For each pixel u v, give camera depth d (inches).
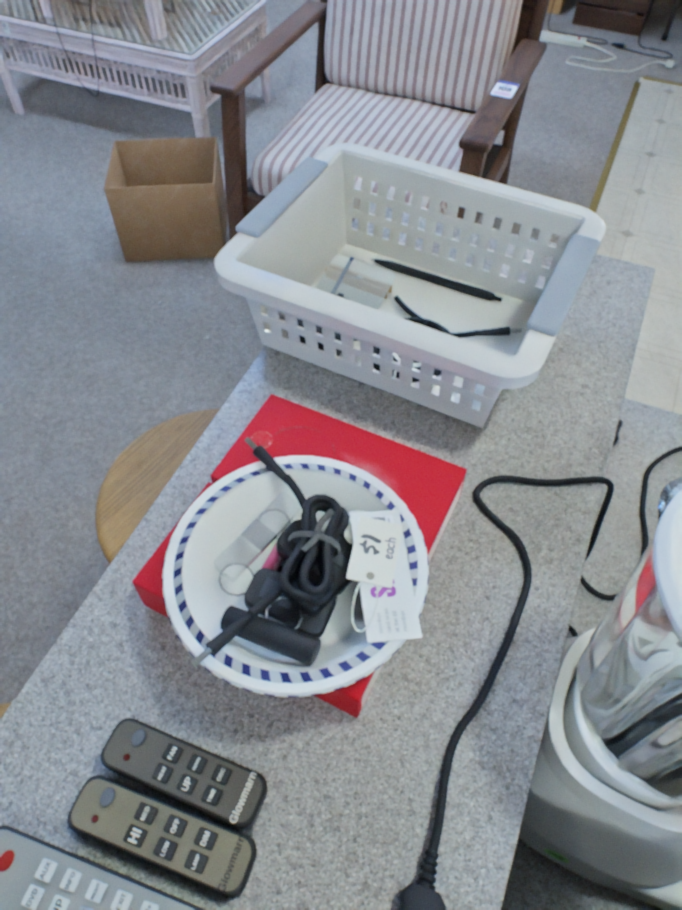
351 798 16.39
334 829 15.99
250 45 113.33
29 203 104.30
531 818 19.69
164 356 84.72
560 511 21.31
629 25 140.49
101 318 88.84
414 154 81.64
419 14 83.34
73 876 14.58
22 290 92.11
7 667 61.15
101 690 17.91
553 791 18.65
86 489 72.73
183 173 98.29
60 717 17.49
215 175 89.51
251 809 15.60
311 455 20.55
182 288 92.51
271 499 18.55
